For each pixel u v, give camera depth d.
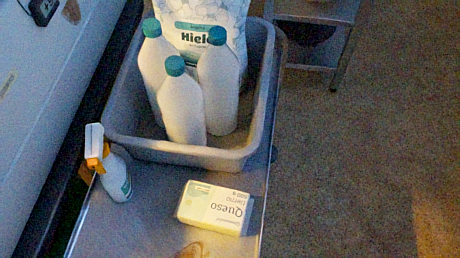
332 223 1.529
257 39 0.982
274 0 1.469
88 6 0.894
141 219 0.814
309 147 1.714
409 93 1.886
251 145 0.754
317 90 1.888
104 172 0.692
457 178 1.642
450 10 2.215
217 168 0.855
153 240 0.790
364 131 1.764
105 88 1.002
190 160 0.833
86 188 1.238
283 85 1.902
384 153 1.703
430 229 1.521
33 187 0.786
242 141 0.916
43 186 0.851
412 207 1.569
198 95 0.713
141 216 0.817
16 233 0.751
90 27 0.925
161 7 0.814
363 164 1.672
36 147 0.768
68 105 0.881
